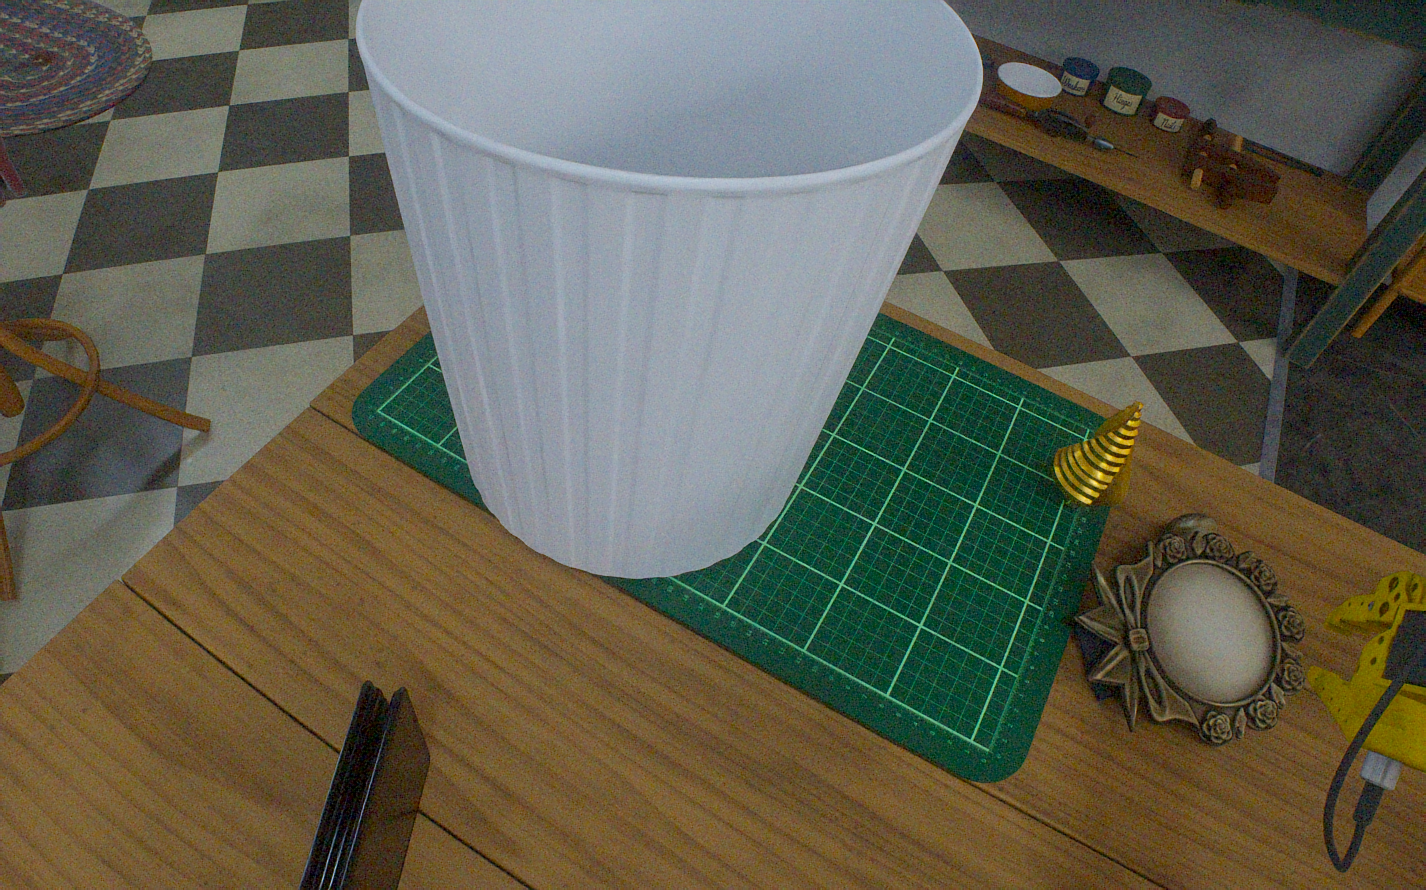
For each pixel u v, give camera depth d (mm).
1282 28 1846
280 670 462
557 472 429
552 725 455
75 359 1600
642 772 442
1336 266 1693
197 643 474
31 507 1388
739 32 478
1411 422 1735
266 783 423
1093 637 492
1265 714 463
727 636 491
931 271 1916
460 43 437
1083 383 1732
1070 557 537
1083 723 470
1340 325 1717
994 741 459
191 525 514
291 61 2331
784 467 462
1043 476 577
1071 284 1929
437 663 472
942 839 428
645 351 346
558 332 346
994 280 1914
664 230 295
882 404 608
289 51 2367
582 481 430
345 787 346
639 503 437
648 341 341
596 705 464
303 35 2429
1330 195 1871
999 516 554
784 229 302
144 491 1426
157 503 1413
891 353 640
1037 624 506
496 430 433
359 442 562
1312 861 425
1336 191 1885
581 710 461
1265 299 1961
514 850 413
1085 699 480
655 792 436
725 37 483
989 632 501
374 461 553
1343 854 428
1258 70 1925
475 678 468
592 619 495
